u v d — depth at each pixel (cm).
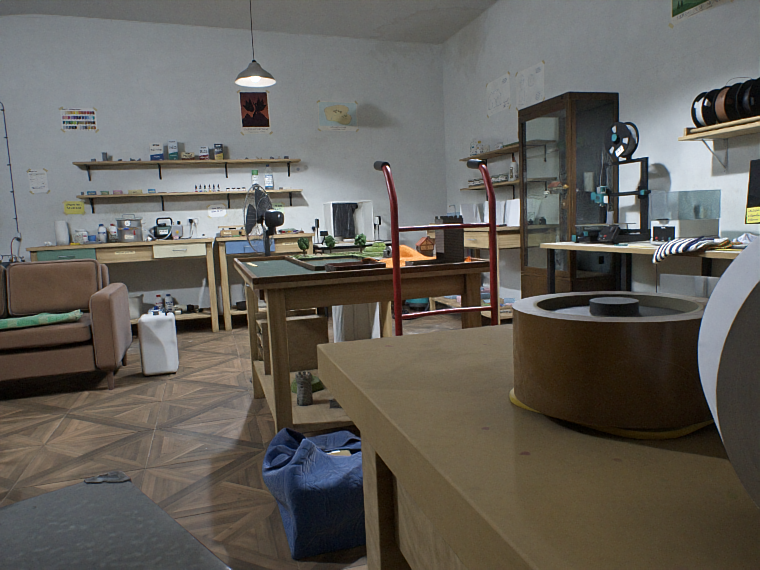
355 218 614.9
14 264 375.2
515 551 18.0
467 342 47.5
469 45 565.7
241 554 169.0
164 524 119.4
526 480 22.5
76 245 487.2
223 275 527.7
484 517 20.0
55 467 238.6
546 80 447.7
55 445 263.6
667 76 333.8
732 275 18.0
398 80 616.9
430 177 638.5
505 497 21.2
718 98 279.5
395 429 29.2
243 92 571.9
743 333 15.2
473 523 20.9
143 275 561.7
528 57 469.0
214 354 437.6
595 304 29.8
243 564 164.0
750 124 260.8
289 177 593.4
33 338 329.9
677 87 327.5
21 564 107.3
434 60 626.4
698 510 19.7
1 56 509.5
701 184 317.1
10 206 522.9
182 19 536.2
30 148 523.0
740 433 15.5
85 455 250.0
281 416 206.5
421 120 628.9
